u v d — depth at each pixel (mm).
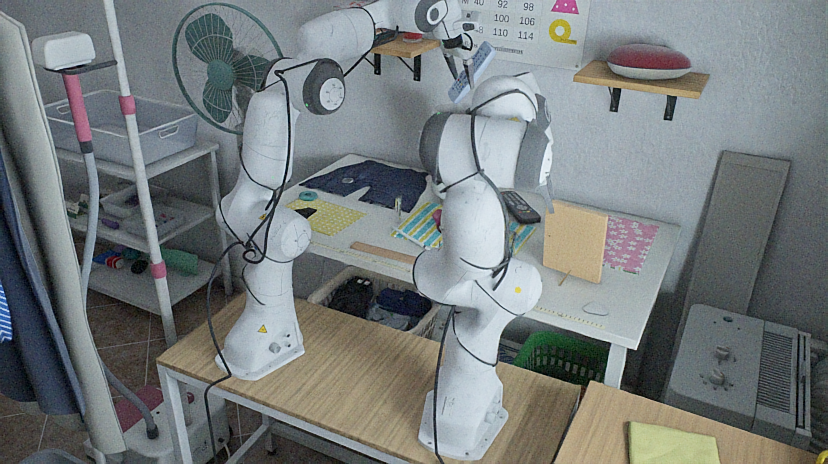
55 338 1416
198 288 2852
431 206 2021
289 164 1461
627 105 1892
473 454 1348
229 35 2028
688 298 1969
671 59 1657
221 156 2755
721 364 1542
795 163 1750
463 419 1349
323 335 1704
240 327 1580
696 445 1246
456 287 1251
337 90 1415
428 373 1580
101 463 1923
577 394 1526
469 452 1354
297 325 1619
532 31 1932
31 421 2303
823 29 1604
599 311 1538
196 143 2697
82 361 1535
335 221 1922
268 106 1393
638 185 1972
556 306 1561
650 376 2219
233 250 2964
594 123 1958
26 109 1246
